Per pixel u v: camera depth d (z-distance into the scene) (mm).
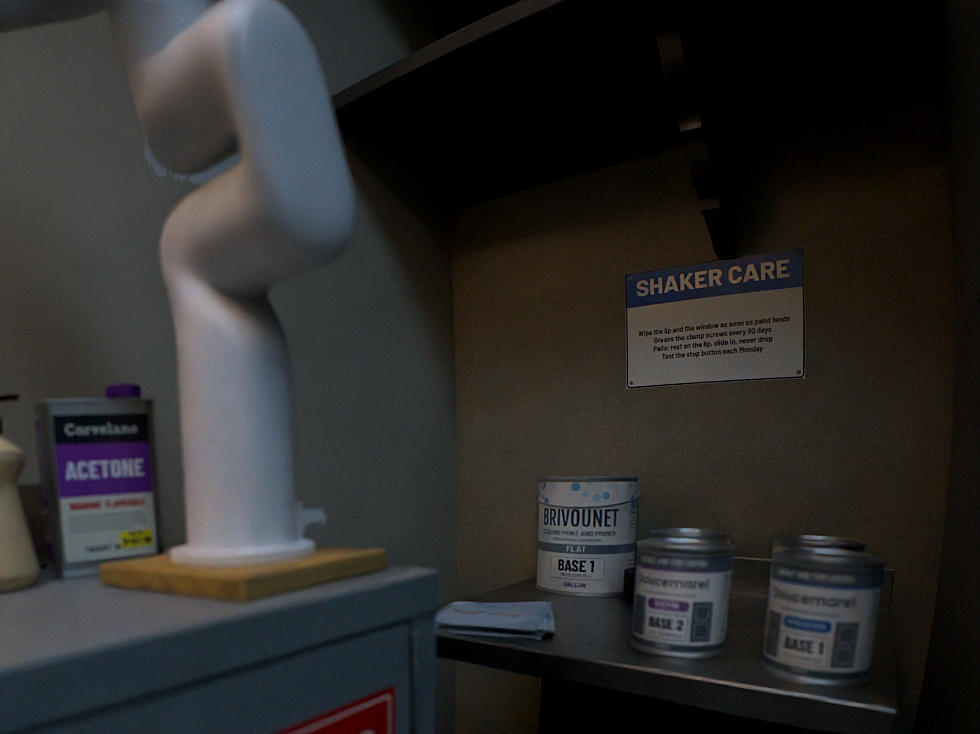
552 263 1135
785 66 730
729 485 993
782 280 863
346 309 1089
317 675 468
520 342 1219
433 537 1353
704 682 590
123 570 529
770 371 909
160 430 870
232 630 405
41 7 463
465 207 1235
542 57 796
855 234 771
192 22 403
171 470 891
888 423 799
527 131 1019
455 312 1309
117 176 766
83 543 622
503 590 1104
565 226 1100
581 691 1262
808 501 906
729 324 938
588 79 841
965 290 573
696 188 808
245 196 409
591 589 1007
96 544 629
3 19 464
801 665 550
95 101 726
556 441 1208
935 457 760
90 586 553
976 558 488
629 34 720
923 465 774
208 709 402
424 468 1302
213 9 363
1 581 537
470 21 1118
